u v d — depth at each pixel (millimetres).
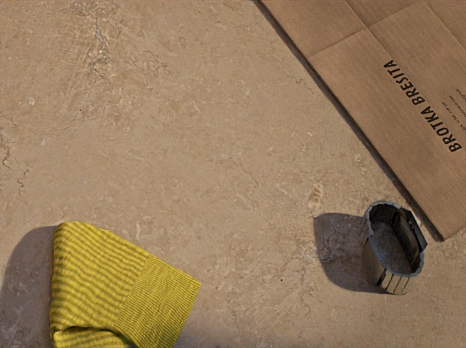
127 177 1019
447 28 1152
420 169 1056
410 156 1062
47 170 1014
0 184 1001
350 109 1082
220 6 1135
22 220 985
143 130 1047
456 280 1003
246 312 964
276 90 1089
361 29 1136
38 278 959
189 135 1050
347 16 1143
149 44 1099
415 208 1038
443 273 1005
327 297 980
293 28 1126
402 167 1054
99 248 968
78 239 964
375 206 1007
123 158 1029
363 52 1121
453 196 1044
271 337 954
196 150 1043
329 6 1147
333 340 959
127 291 942
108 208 1001
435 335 972
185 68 1089
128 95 1066
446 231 1023
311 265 994
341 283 988
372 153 1064
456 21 1159
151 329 930
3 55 1073
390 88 1101
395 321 975
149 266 968
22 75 1064
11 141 1025
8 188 1000
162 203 1010
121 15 1114
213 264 984
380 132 1072
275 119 1071
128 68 1082
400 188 1047
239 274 982
